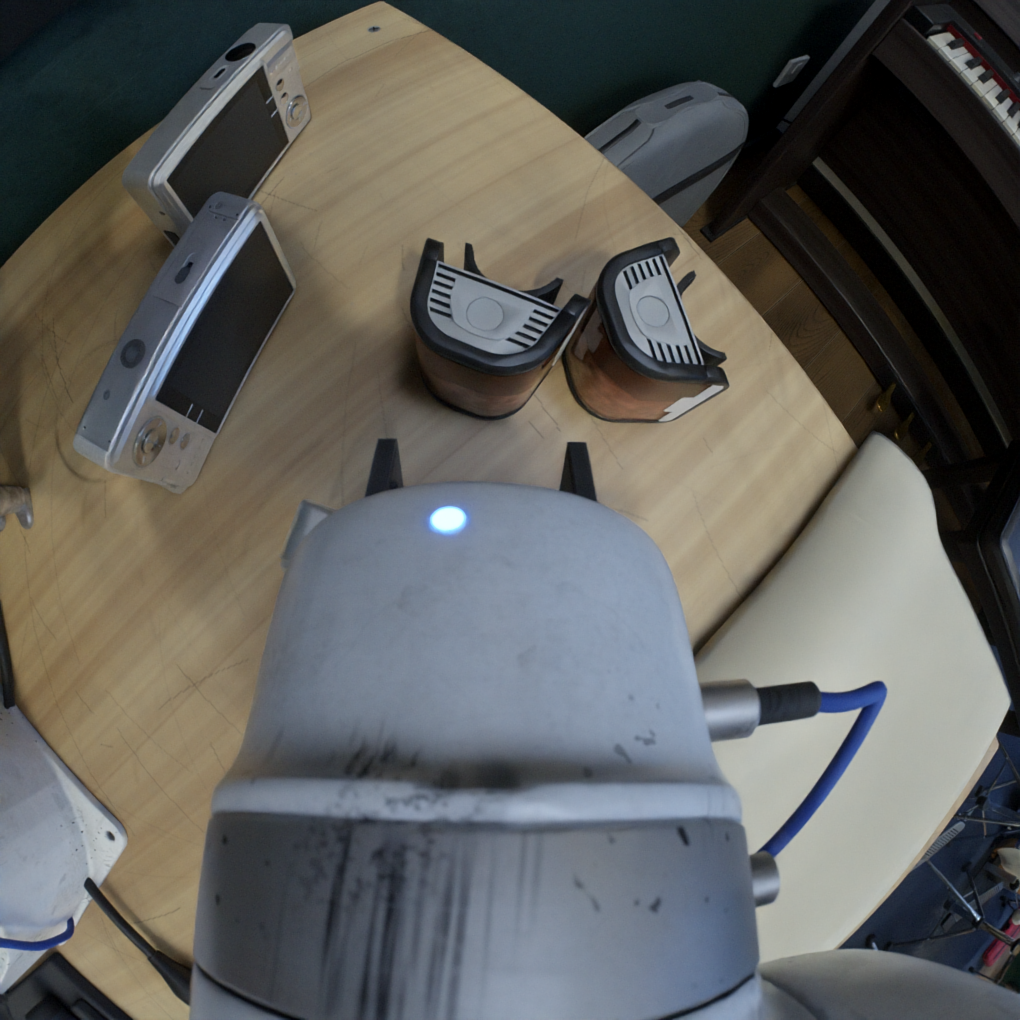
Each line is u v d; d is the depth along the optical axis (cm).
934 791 19.0
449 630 6.5
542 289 14.9
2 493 14.9
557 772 5.2
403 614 6.7
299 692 6.4
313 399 18.6
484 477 19.0
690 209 81.6
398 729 5.6
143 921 15.9
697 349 14.4
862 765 19.0
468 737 5.5
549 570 7.3
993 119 36.2
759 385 20.3
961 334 95.8
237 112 14.4
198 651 17.5
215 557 17.9
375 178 19.5
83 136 17.7
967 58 36.4
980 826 105.2
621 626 7.0
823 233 103.4
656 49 46.3
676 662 7.3
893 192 86.7
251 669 17.7
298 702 6.2
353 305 19.0
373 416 18.8
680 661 7.4
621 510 19.3
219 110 13.5
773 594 18.2
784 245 106.6
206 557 17.8
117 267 18.2
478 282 13.9
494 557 7.3
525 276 19.7
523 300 14.0
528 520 7.9
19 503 16.2
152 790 16.7
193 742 17.2
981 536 59.9
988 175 43.6
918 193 80.8
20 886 10.5
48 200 19.2
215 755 17.2
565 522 8.0
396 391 18.9
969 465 78.8
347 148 19.6
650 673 6.8
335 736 5.7
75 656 16.9
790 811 18.5
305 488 18.4
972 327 91.2
